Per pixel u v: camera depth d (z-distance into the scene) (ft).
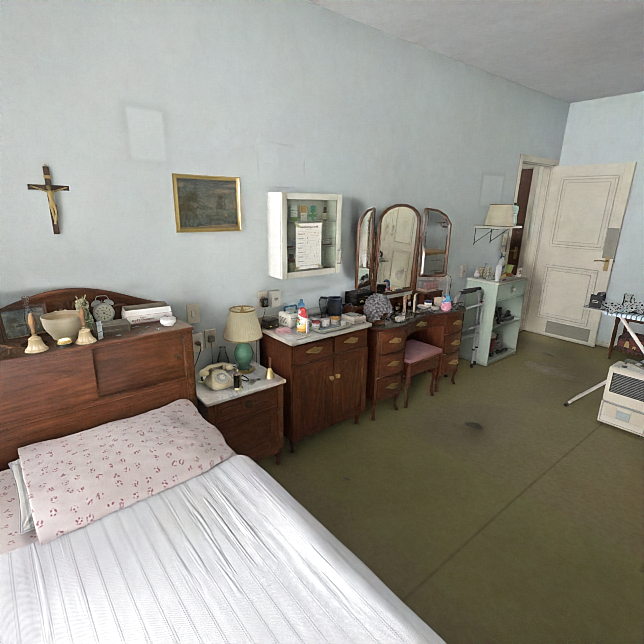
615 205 15.215
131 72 6.638
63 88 6.145
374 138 10.215
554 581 6.270
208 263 8.178
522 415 11.082
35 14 5.789
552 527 7.293
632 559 6.712
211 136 7.656
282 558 4.323
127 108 6.709
